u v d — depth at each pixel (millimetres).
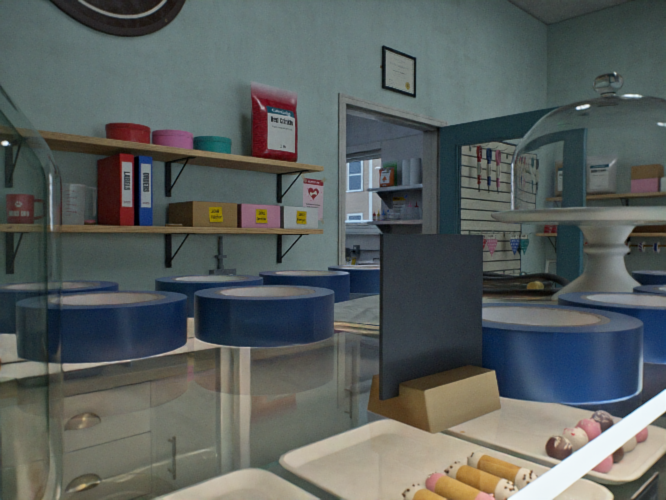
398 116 3256
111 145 1825
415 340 243
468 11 3785
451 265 260
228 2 2420
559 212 567
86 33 1995
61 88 1939
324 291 457
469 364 271
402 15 3277
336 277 653
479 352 277
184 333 403
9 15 1818
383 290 229
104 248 2059
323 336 425
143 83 2153
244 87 2489
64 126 1949
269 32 2582
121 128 1906
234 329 399
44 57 1898
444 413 230
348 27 2955
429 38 3472
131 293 440
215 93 2383
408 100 3334
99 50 2030
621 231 636
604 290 625
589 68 4398
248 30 2498
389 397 233
